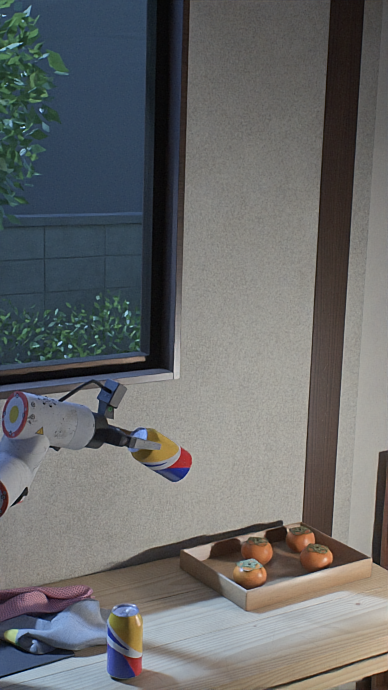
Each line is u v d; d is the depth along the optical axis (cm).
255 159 240.8
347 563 247.1
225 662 201.9
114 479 238.1
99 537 239.0
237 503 257.9
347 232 258.4
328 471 270.6
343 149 252.7
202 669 199.1
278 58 238.6
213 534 255.9
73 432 180.3
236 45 232.3
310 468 267.2
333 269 258.4
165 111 232.4
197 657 203.5
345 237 258.3
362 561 239.7
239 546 252.0
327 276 257.8
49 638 202.1
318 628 216.6
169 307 238.9
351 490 276.8
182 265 235.6
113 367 238.3
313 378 261.9
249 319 248.8
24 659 200.0
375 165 259.4
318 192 252.0
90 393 230.5
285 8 237.0
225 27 230.0
